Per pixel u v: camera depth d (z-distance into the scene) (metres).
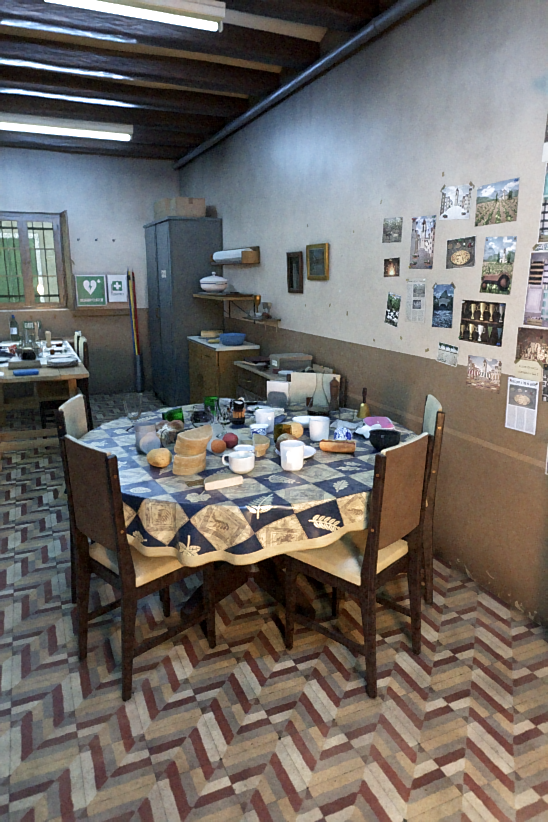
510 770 1.720
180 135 5.848
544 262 2.237
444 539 2.966
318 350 4.054
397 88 2.968
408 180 2.957
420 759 1.759
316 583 2.762
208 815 1.577
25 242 6.515
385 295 3.241
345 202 3.537
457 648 2.281
